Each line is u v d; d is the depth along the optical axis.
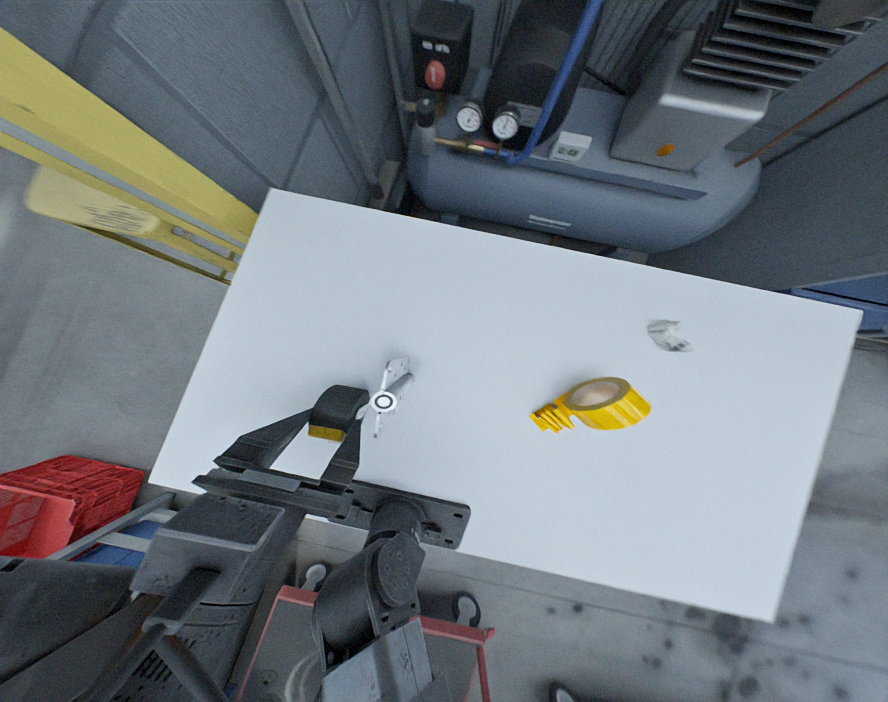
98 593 0.107
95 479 0.958
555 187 0.635
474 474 0.330
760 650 1.020
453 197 0.721
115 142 0.223
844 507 1.048
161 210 0.347
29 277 1.104
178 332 1.090
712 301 0.340
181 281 1.101
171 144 0.264
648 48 0.495
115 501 0.985
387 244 0.345
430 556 1.041
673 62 0.423
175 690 0.104
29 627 0.091
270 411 0.334
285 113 0.376
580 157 0.532
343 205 0.348
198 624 0.116
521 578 1.036
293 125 0.396
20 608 0.092
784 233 0.636
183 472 0.330
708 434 0.332
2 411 1.075
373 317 0.340
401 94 0.603
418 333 0.339
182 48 0.246
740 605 0.321
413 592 0.206
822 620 1.026
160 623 0.082
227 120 0.306
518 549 0.325
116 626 0.101
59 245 1.111
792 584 1.033
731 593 0.321
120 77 0.216
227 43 0.279
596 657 1.020
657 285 0.342
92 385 1.079
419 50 0.442
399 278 0.343
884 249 0.471
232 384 0.336
